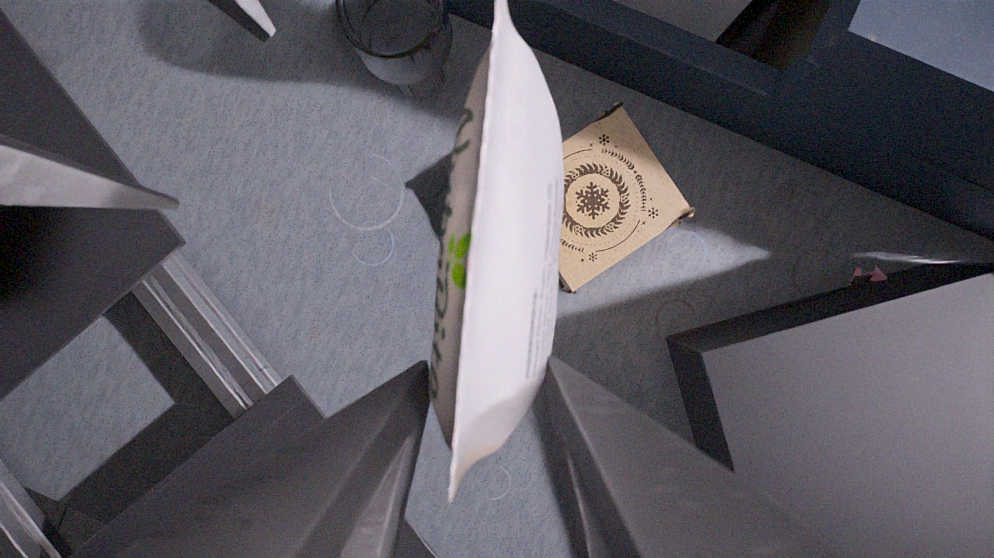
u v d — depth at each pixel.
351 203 0.497
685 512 0.058
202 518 0.061
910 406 0.388
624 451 0.071
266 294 0.502
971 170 0.377
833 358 0.389
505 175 0.087
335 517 0.066
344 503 0.068
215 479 0.461
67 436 0.514
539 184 0.096
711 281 0.485
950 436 0.387
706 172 0.482
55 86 0.458
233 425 0.459
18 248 0.463
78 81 0.505
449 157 0.492
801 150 0.461
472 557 0.500
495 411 0.085
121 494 0.513
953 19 0.270
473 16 0.476
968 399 0.386
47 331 0.464
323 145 0.496
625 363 0.490
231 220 0.502
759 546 0.052
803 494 0.393
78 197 0.094
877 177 0.449
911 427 0.388
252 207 0.501
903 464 0.389
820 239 0.479
